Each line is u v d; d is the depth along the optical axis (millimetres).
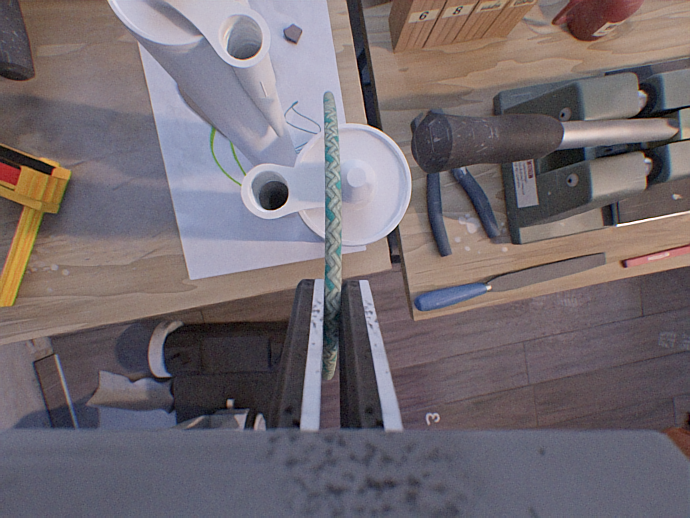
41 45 325
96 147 337
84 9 325
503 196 468
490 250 474
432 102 449
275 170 118
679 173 318
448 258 471
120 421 1222
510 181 439
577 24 438
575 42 455
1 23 279
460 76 448
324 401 1276
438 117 190
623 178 316
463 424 1327
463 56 446
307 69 343
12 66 286
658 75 310
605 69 462
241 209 352
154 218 348
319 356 67
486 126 202
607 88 307
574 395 1351
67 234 343
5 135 330
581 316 1321
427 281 471
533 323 1309
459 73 448
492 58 449
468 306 479
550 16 449
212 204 349
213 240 352
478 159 210
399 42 415
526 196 411
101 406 1153
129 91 334
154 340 1026
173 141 340
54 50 326
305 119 348
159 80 334
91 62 329
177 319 1206
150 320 1199
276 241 357
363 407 56
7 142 331
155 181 343
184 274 355
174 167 343
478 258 474
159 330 1050
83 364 1196
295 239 359
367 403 57
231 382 1069
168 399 1205
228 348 1037
